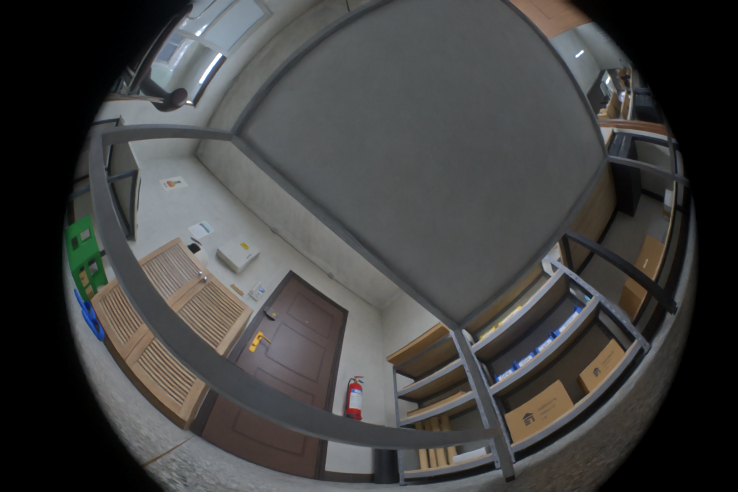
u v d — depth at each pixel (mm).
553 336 731
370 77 381
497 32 221
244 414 697
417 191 546
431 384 1218
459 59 330
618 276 521
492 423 351
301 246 2681
